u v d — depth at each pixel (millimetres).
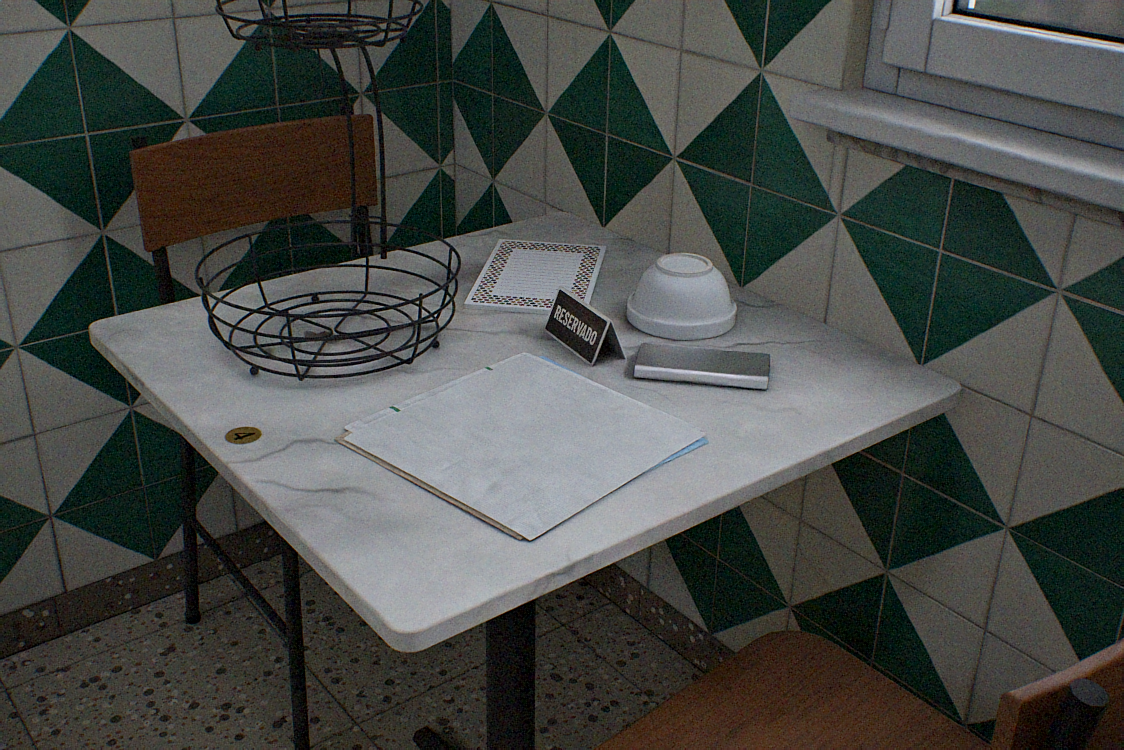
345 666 1971
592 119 1827
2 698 1894
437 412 1197
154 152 1707
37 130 1711
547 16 1850
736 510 1798
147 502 2037
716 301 1373
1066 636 1391
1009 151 1222
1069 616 1380
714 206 1665
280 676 1947
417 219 2165
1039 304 1305
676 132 1688
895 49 1380
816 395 1254
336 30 1230
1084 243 1245
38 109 1701
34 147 1716
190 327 1377
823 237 1522
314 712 1875
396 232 2147
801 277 1570
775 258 1598
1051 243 1275
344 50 1957
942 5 1337
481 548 996
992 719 1511
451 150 2157
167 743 1812
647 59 1695
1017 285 1320
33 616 1983
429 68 2067
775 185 1564
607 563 1011
